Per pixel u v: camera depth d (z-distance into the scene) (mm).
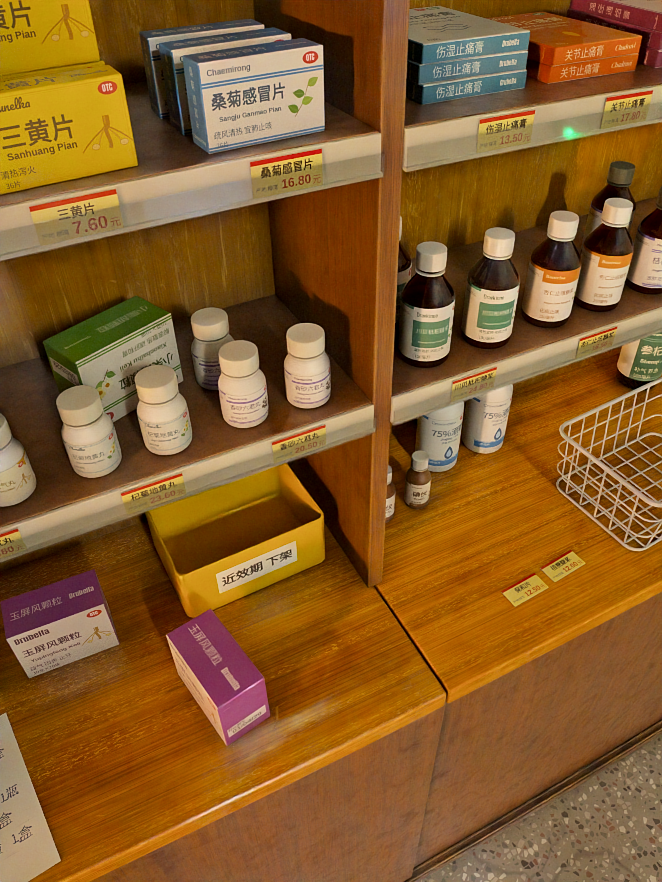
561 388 1237
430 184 899
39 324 772
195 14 660
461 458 1105
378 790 950
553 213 757
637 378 1205
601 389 1232
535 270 781
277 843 900
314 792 853
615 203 776
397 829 1095
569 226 744
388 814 1030
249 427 692
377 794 957
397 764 923
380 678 822
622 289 832
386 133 544
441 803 1159
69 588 826
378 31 499
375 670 830
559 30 673
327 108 590
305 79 512
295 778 755
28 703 804
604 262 798
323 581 930
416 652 847
